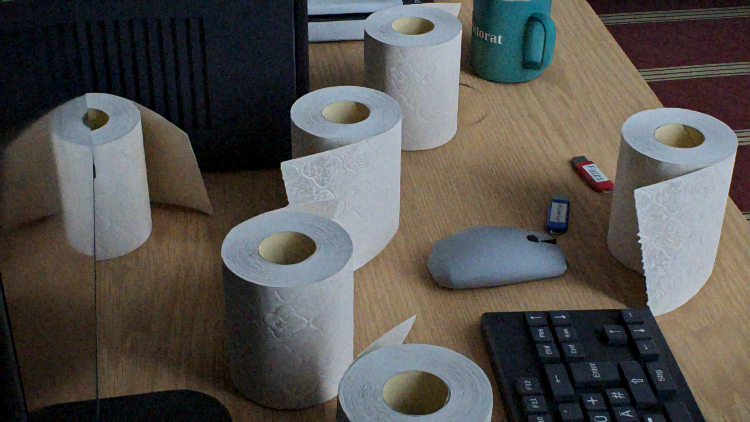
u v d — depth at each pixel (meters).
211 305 0.994
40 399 0.428
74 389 0.566
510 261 0.999
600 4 3.264
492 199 1.127
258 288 0.837
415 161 1.181
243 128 1.134
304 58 1.102
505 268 0.997
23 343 0.397
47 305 0.485
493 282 0.999
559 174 1.164
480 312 0.990
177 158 1.068
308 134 1.006
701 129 1.015
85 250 0.738
